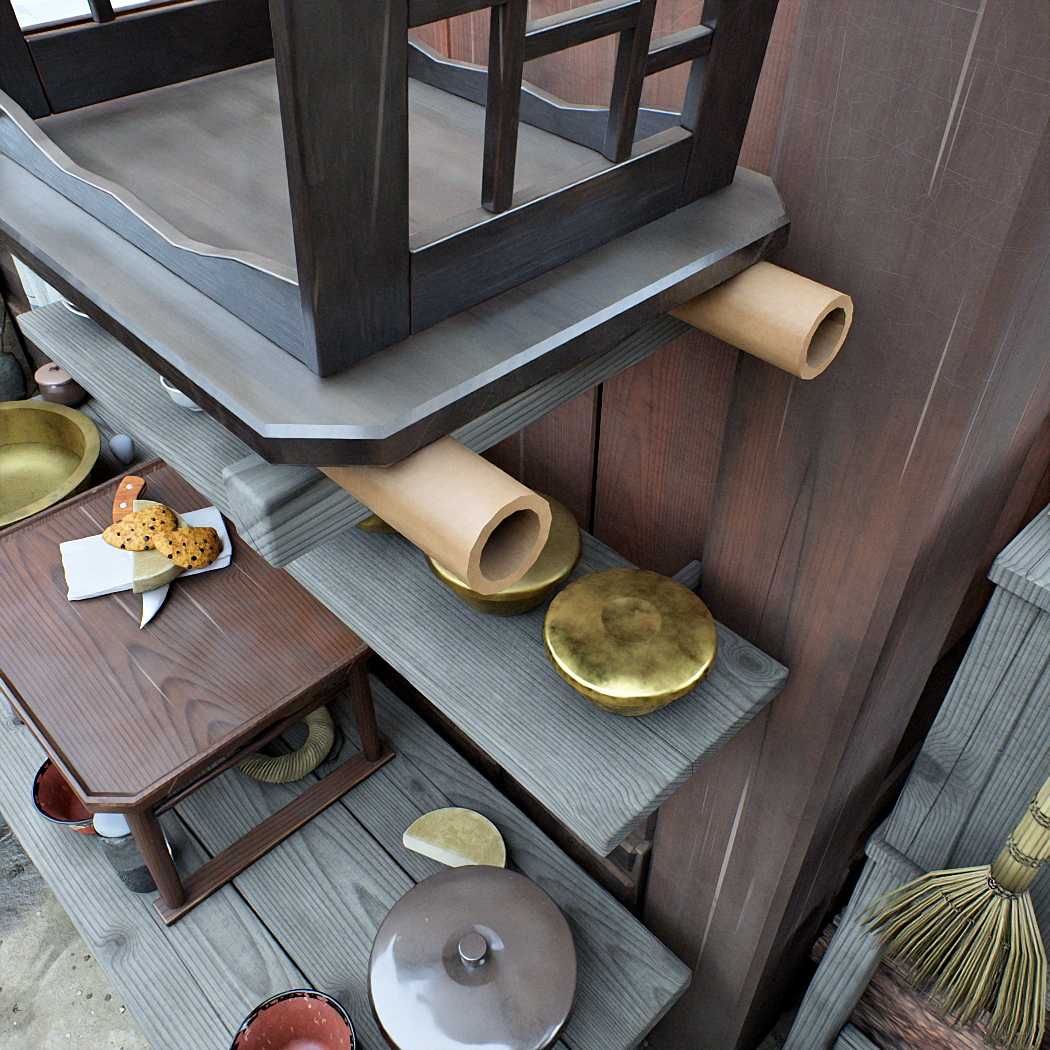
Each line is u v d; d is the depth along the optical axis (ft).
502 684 2.673
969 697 2.523
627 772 2.470
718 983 4.101
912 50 1.776
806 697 2.824
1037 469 4.114
